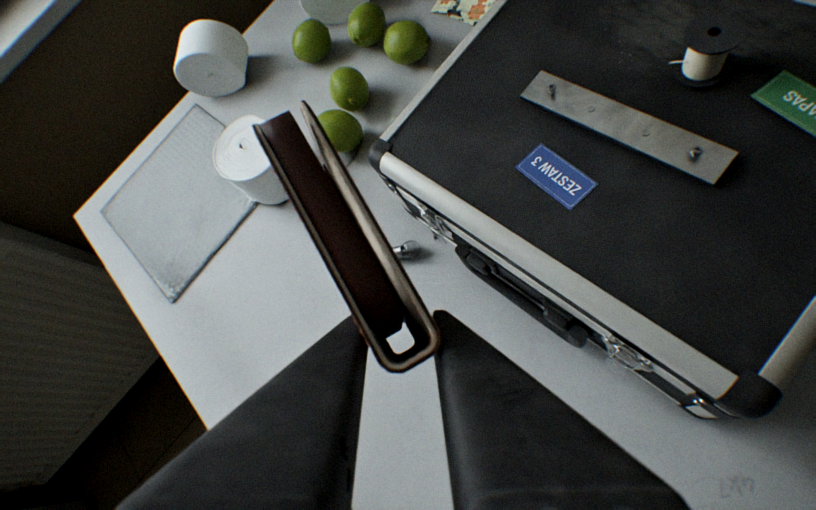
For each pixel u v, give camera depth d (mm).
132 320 1262
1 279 963
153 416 1500
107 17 912
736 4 384
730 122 351
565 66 418
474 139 422
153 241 730
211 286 657
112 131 1041
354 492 488
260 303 617
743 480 386
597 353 459
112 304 1187
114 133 1046
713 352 301
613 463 76
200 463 76
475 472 75
